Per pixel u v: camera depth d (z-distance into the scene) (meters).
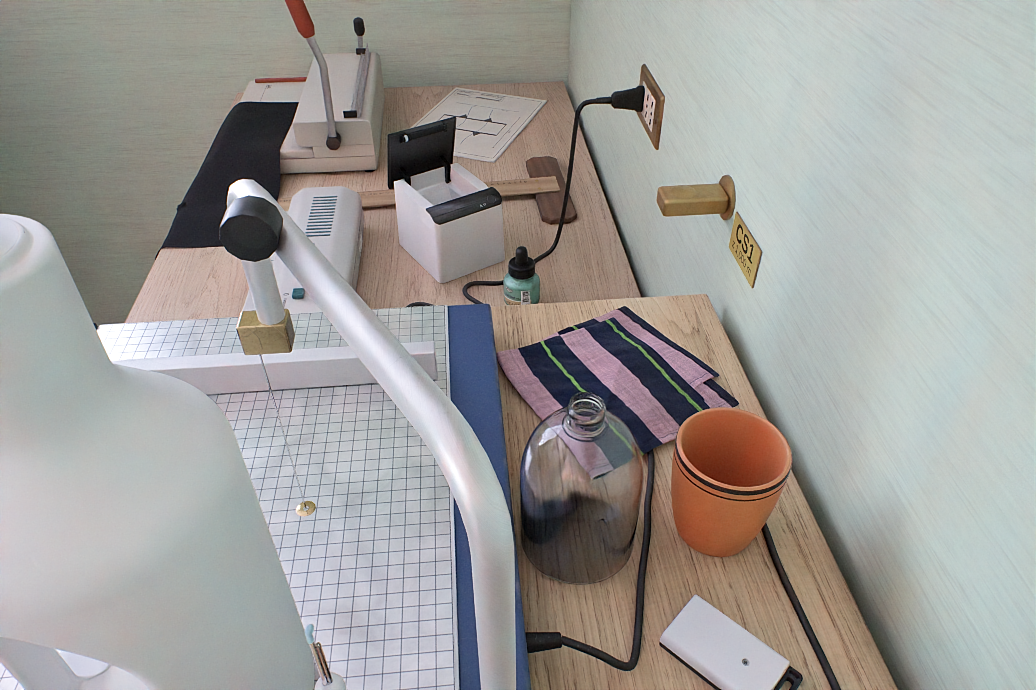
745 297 0.710
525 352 0.686
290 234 0.299
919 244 0.438
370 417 0.578
